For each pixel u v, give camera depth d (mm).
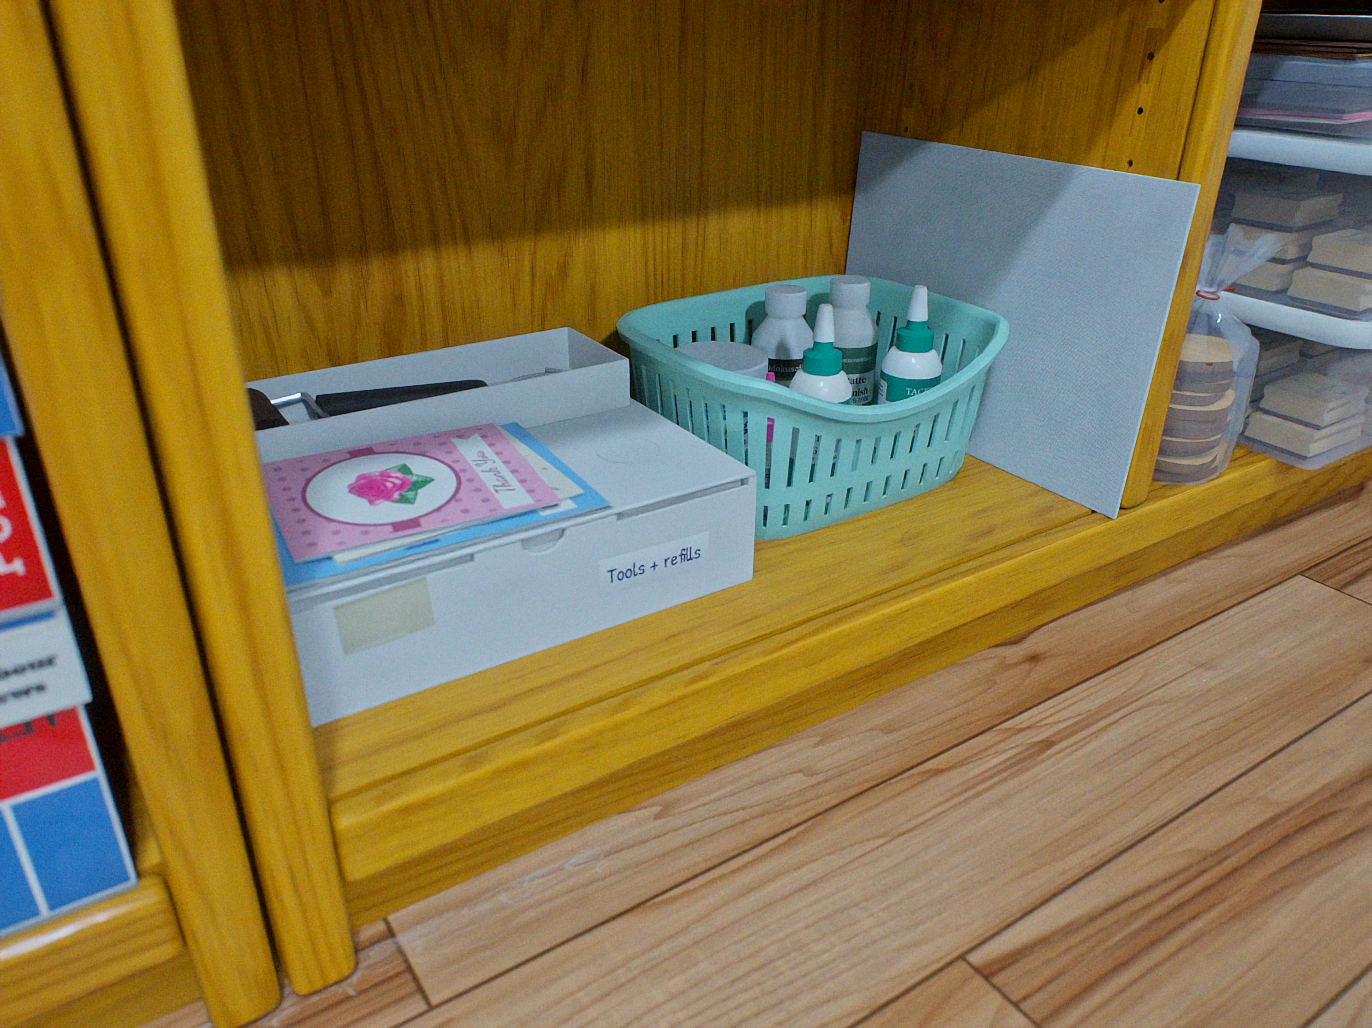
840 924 542
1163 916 548
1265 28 794
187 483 375
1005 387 801
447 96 677
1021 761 656
